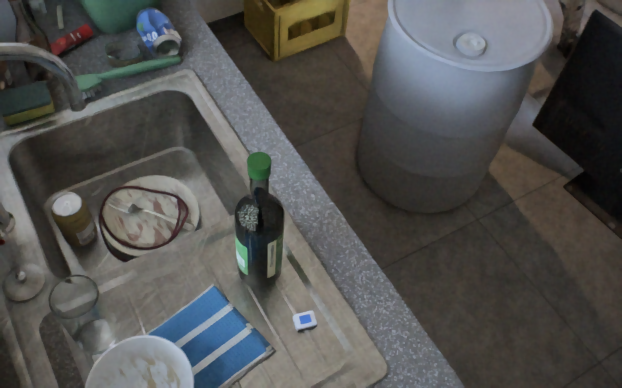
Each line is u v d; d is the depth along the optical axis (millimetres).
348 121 2458
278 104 2490
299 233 1079
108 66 1293
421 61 1685
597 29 1984
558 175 2355
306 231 1087
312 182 1150
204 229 1076
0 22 1211
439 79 1686
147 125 1307
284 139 1206
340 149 2373
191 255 1052
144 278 1023
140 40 1343
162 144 1370
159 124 1323
